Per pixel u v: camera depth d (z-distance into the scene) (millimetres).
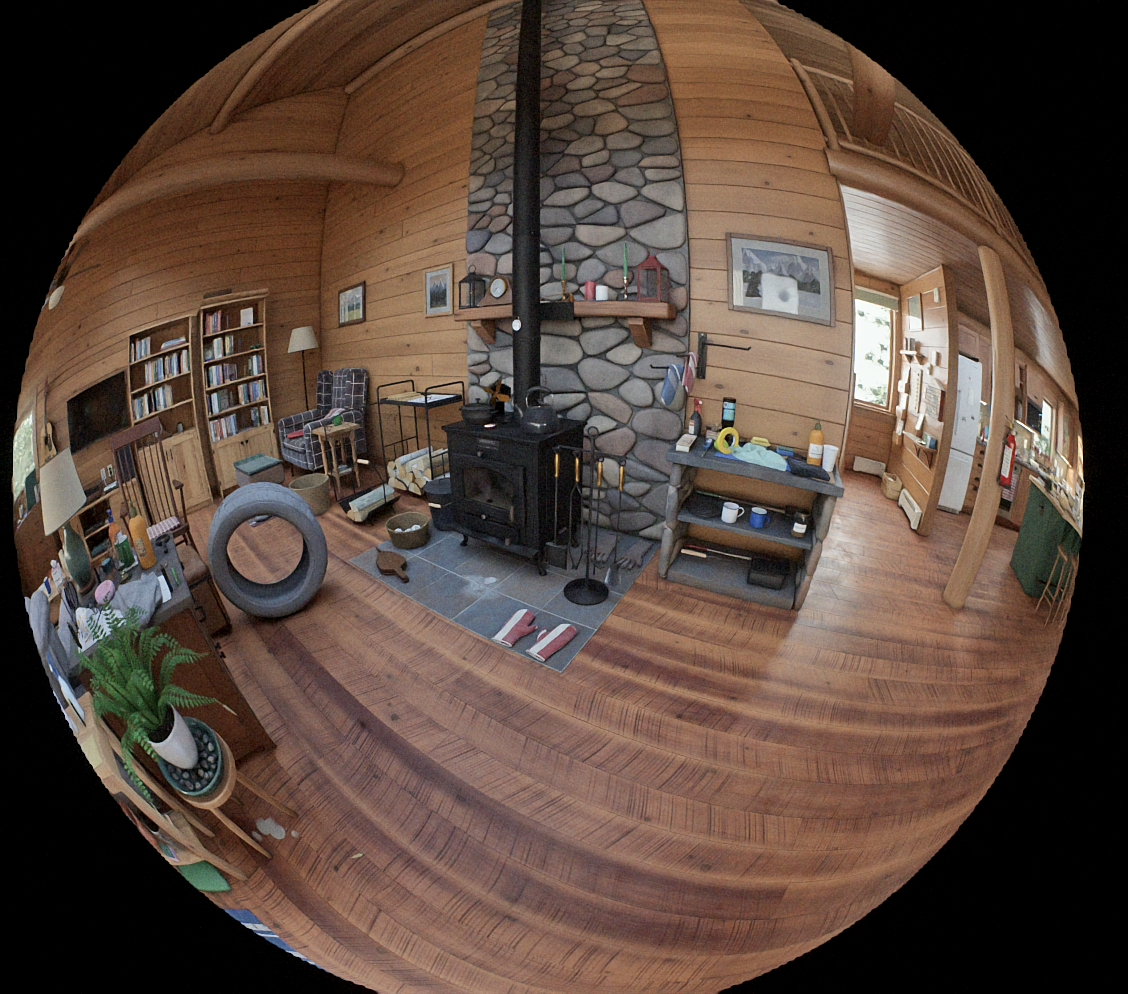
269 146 2198
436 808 893
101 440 1707
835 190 1203
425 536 2476
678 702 1326
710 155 1521
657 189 1737
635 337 2094
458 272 2713
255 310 3142
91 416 1481
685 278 1895
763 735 1093
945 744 578
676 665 1520
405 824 809
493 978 229
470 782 1010
